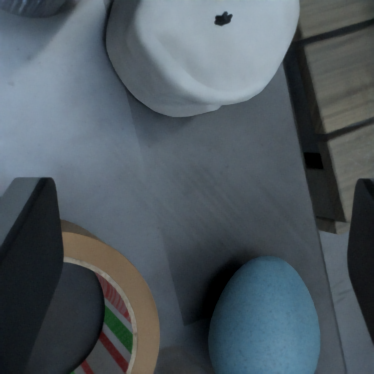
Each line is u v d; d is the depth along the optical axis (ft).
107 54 1.022
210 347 1.034
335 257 3.674
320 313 1.217
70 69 1.001
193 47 0.839
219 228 1.122
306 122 3.531
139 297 0.877
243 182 1.133
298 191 1.178
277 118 1.149
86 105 1.015
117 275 0.863
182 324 1.108
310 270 1.201
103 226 1.041
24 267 0.326
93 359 1.002
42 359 1.019
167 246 1.086
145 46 0.827
